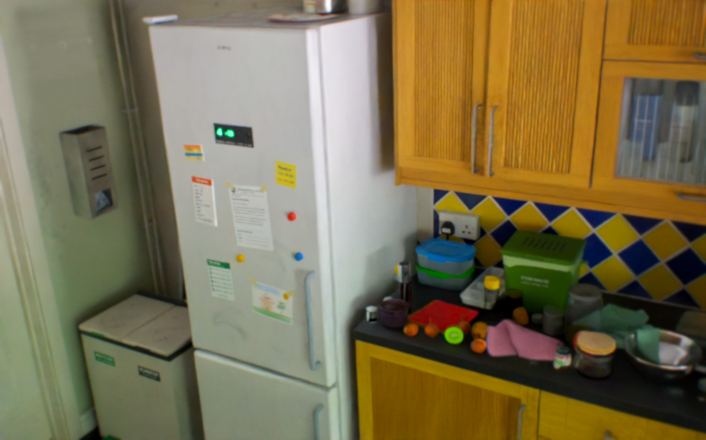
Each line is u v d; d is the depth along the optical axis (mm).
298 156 2073
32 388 3159
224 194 2276
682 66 1750
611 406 1907
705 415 1809
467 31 1999
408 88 2142
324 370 2307
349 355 2401
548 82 1922
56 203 3010
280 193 2155
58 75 2926
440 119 2129
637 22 1773
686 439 1842
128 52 3170
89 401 3330
